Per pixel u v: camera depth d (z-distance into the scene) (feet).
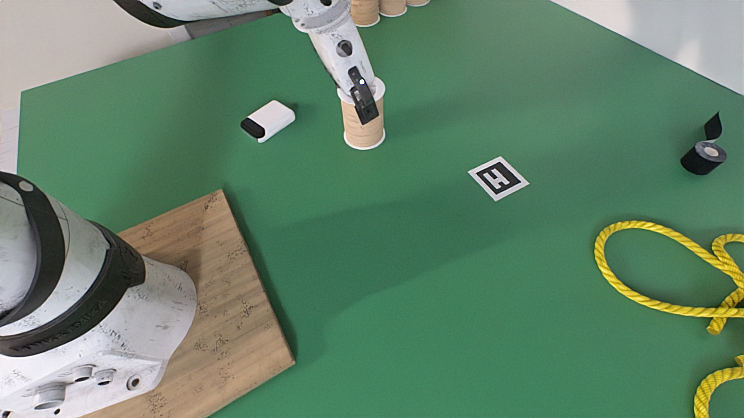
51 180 1.848
